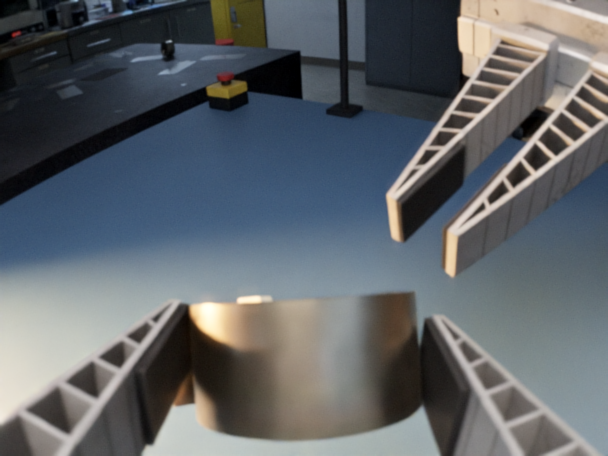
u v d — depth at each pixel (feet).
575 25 0.483
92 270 1.768
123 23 10.229
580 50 0.501
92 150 3.052
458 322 1.431
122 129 3.224
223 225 1.998
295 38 15.548
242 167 2.478
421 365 0.342
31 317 1.536
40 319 1.527
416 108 11.438
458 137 0.438
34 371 1.317
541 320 1.398
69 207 2.228
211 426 0.289
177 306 0.341
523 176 0.404
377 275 1.659
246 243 1.874
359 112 3.128
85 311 1.562
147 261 1.803
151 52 5.495
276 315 0.272
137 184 2.390
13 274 1.763
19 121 3.554
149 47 5.849
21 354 1.378
